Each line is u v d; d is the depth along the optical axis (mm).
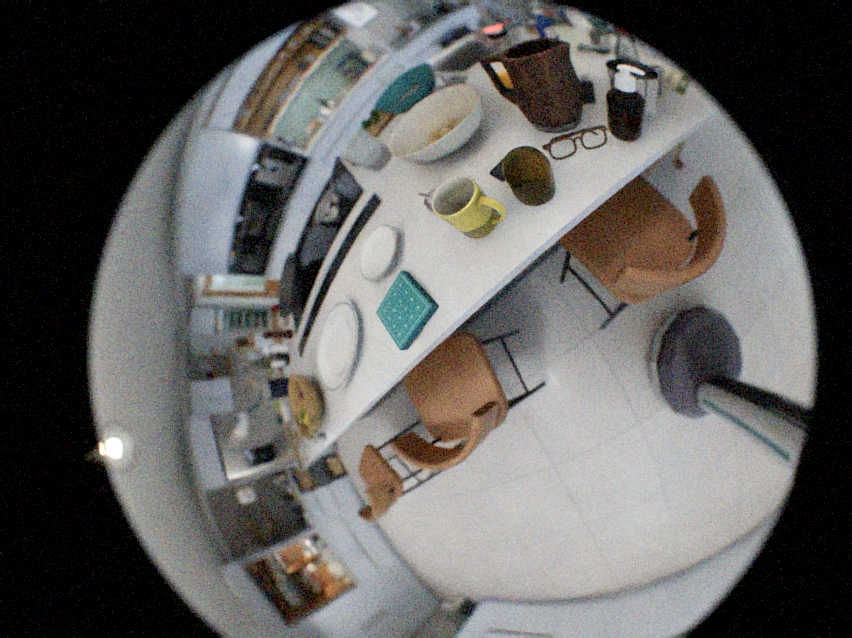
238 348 2483
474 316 1300
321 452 888
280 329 1166
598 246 431
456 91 237
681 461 659
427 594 1968
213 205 884
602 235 419
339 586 1485
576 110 157
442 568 1840
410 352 453
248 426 1862
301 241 880
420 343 436
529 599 1190
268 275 2187
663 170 530
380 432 2063
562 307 1065
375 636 1009
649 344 805
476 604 1605
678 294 673
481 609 1264
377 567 1964
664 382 634
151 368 653
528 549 1226
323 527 1899
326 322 637
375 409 2065
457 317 382
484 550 1468
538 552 1176
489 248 336
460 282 373
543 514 1168
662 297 734
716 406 352
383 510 881
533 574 1188
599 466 972
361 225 540
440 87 335
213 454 1322
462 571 1658
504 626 903
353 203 564
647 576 585
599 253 433
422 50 620
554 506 1125
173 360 1267
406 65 732
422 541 1953
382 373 514
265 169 1078
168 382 1044
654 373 722
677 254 304
